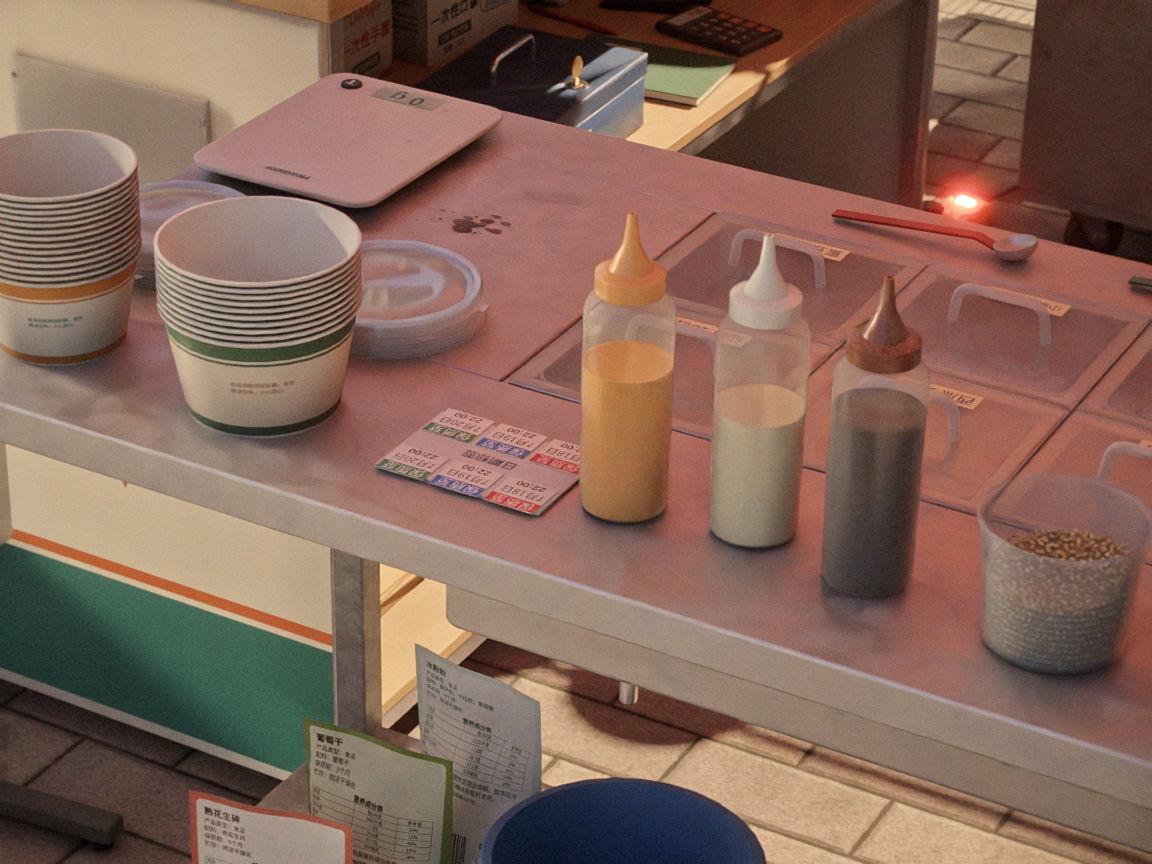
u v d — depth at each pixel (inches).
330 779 96.70
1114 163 158.05
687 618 69.99
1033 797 75.77
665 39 141.24
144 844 117.51
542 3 144.61
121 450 77.05
